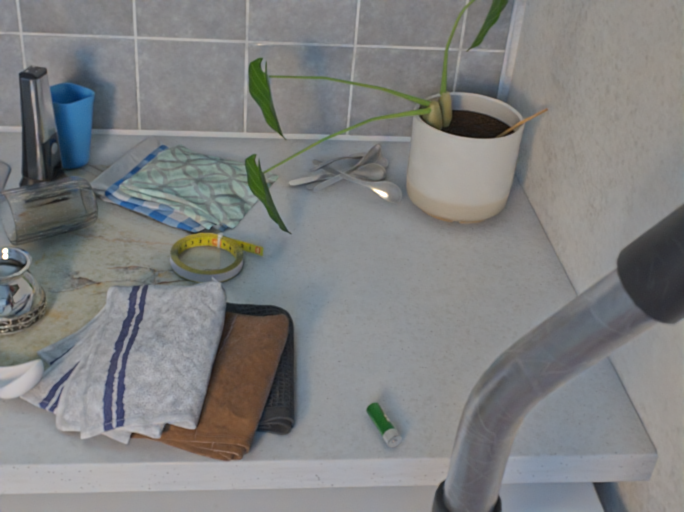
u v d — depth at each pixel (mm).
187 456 865
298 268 1129
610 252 1037
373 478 894
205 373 875
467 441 525
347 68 1360
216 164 1292
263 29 1315
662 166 915
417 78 1379
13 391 876
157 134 1384
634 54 980
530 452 903
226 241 1139
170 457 863
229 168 1289
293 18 1311
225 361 913
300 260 1143
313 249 1165
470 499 545
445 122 1228
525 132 1334
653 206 934
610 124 1040
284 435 897
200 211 1192
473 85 1394
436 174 1198
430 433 914
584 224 1112
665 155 909
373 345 1019
